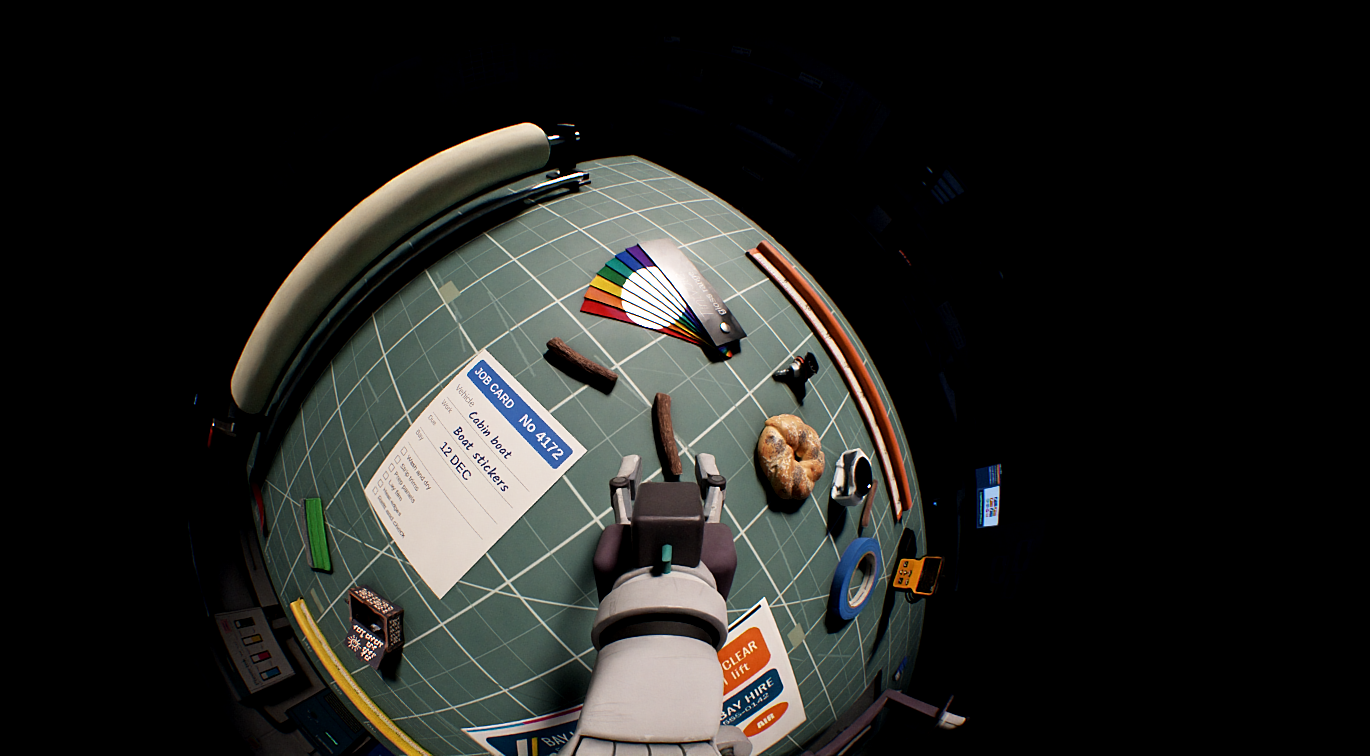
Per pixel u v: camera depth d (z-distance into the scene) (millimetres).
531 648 244
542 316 292
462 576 252
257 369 140
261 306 643
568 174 322
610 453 274
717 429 280
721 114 527
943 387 458
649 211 330
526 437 272
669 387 285
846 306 1122
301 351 284
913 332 527
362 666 217
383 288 300
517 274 301
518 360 284
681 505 94
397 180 144
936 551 823
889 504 276
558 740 220
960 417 445
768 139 474
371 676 215
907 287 587
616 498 167
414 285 299
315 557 230
